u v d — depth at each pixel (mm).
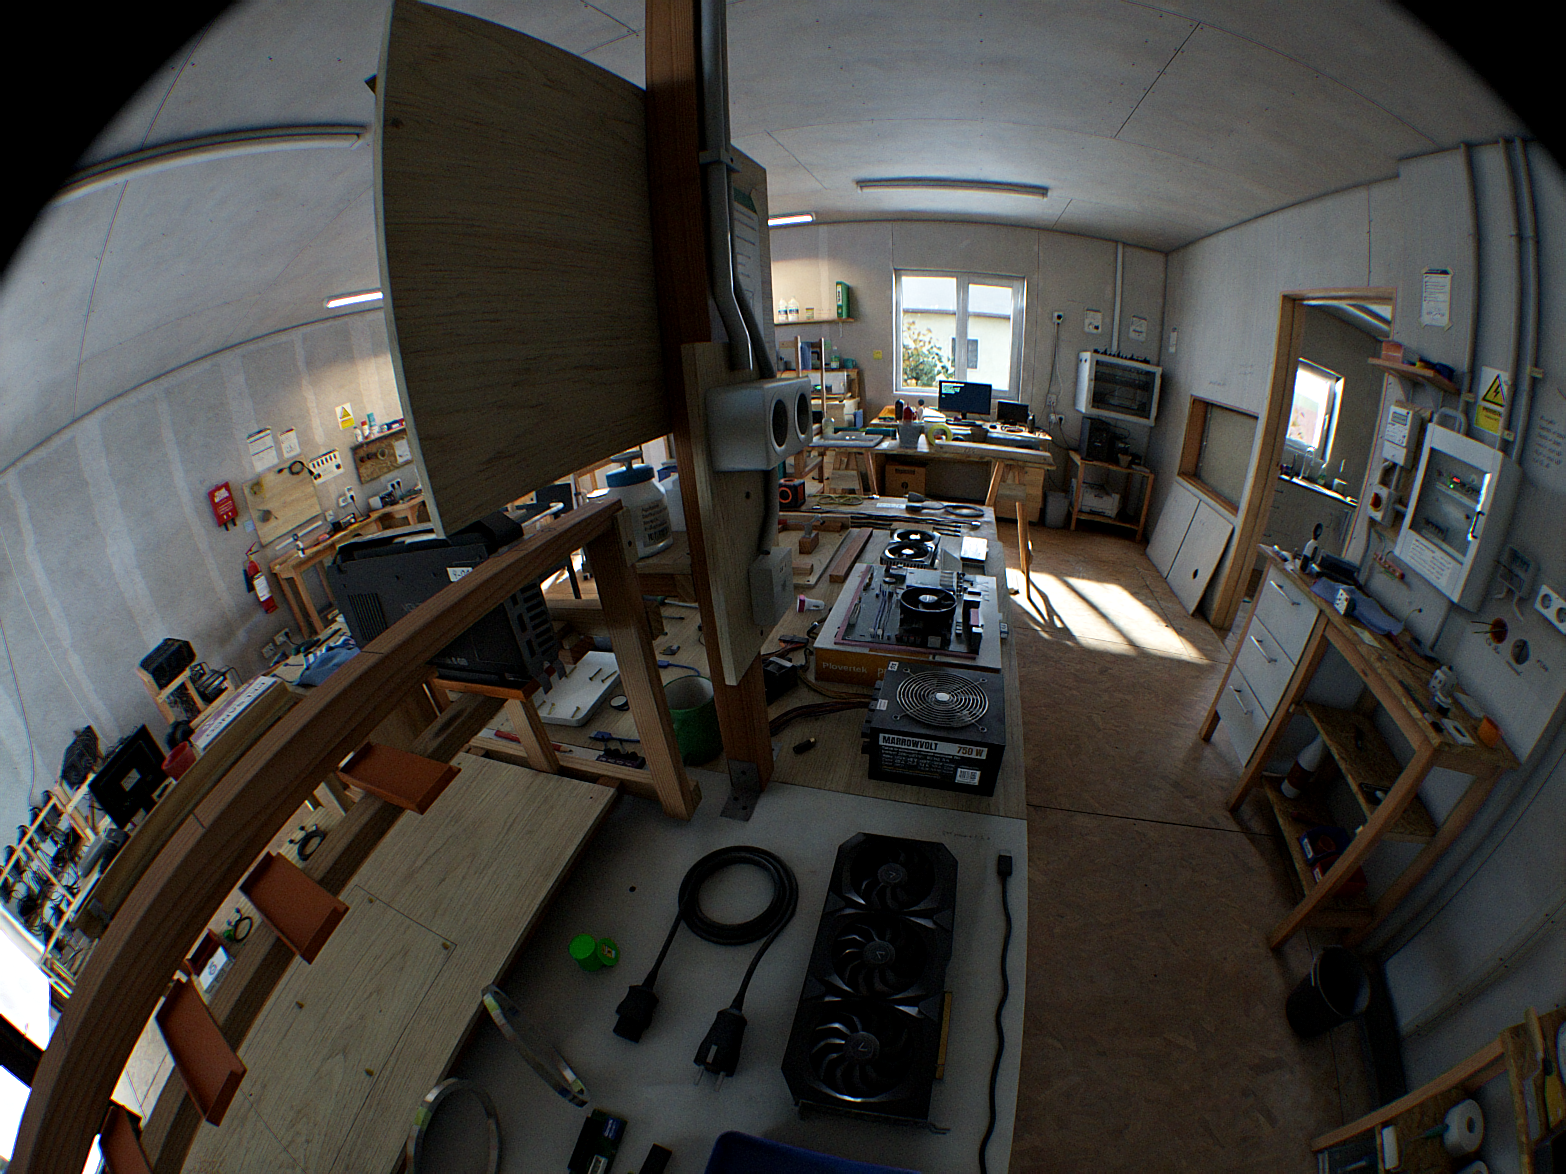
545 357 244
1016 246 2896
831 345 3857
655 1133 357
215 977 796
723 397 335
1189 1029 1030
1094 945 1266
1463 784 709
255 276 891
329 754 324
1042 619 2661
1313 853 1139
